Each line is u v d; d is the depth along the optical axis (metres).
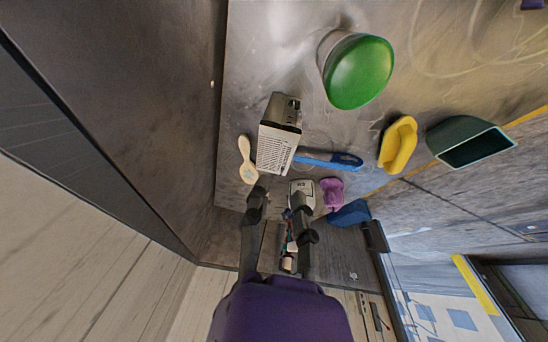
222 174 0.588
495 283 3.613
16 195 0.086
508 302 3.349
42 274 0.115
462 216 2.210
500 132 0.237
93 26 0.092
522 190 1.613
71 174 0.108
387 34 0.222
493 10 0.193
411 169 0.439
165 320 0.741
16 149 0.079
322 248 2.061
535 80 0.243
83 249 0.142
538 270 3.189
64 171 0.103
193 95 0.235
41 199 0.098
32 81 0.076
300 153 0.442
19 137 0.078
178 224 0.395
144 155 0.177
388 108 0.307
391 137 0.324
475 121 0.255
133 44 0.119
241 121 0.377
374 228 2.353
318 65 0.212
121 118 0.132
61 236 0.118
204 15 0.191
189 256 0.739
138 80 0.134
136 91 0.136
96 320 0.201
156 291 0.419
